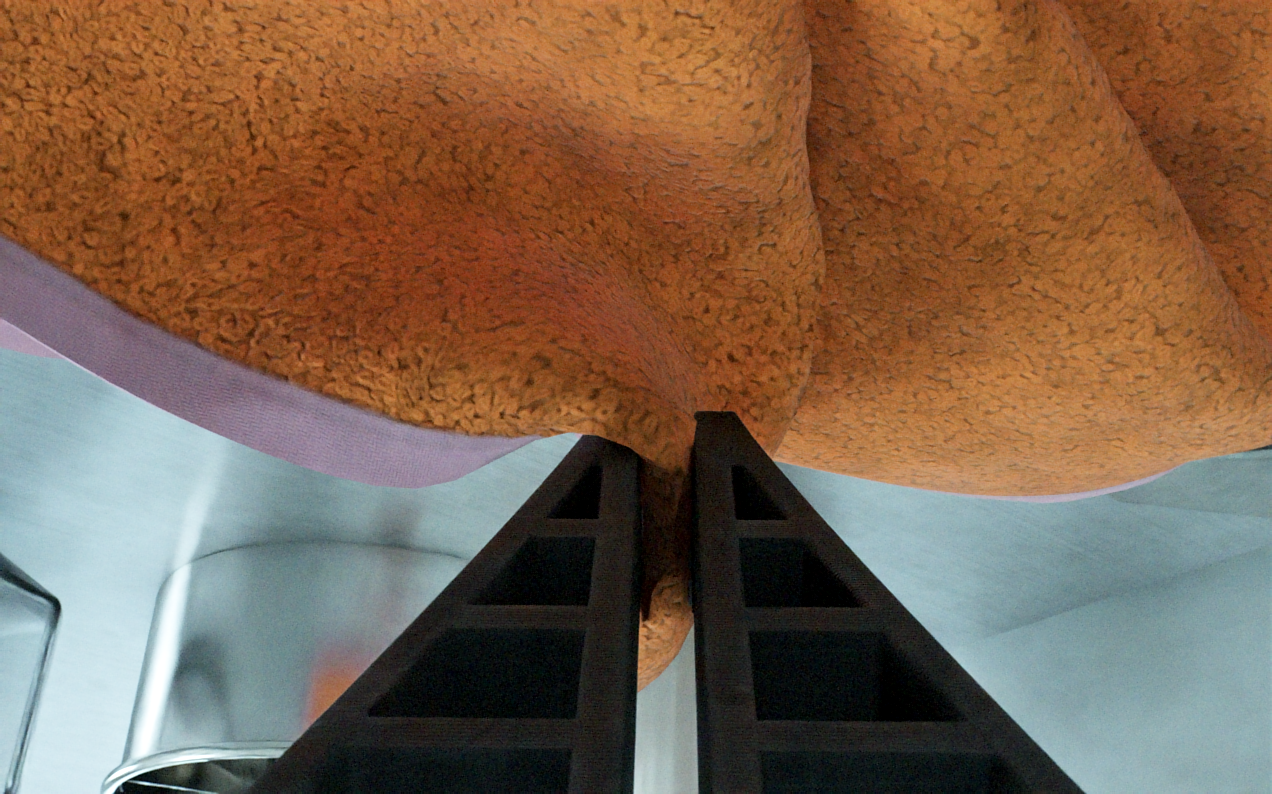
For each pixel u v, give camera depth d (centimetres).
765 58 13.4
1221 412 17.0
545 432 13.6
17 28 13.3
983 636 30.0
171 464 25.3
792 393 16.2
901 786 9.2
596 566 11.5
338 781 9.2
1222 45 15.2
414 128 14.8
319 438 13.6
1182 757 27.1
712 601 10.9
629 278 15.8
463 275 14.2
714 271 15.8
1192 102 15.9
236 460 25.1
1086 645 29.5
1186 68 15.5
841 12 14.1
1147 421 17.2
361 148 14.8
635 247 15.7
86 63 13.7
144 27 13.6
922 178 15.2
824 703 10.8
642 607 14.3
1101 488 20.4
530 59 13.7
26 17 13.3
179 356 13.9
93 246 14.1
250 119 14.4
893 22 13.9
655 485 13.8
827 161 15.6
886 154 15.2
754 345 16.1
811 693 10.7
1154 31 15.2
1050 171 14.8
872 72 14.5
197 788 28.6
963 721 9.5
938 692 9.8
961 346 16.8
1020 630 30.9
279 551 27.6
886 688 10.6
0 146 13.7
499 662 10.7
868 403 18.1
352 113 14.6
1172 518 25.3
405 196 14.9
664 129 13.9
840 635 10.6
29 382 23.2
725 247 15.6
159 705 27.3
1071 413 17.3
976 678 31.4
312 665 26.4
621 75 13.4
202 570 28.3
